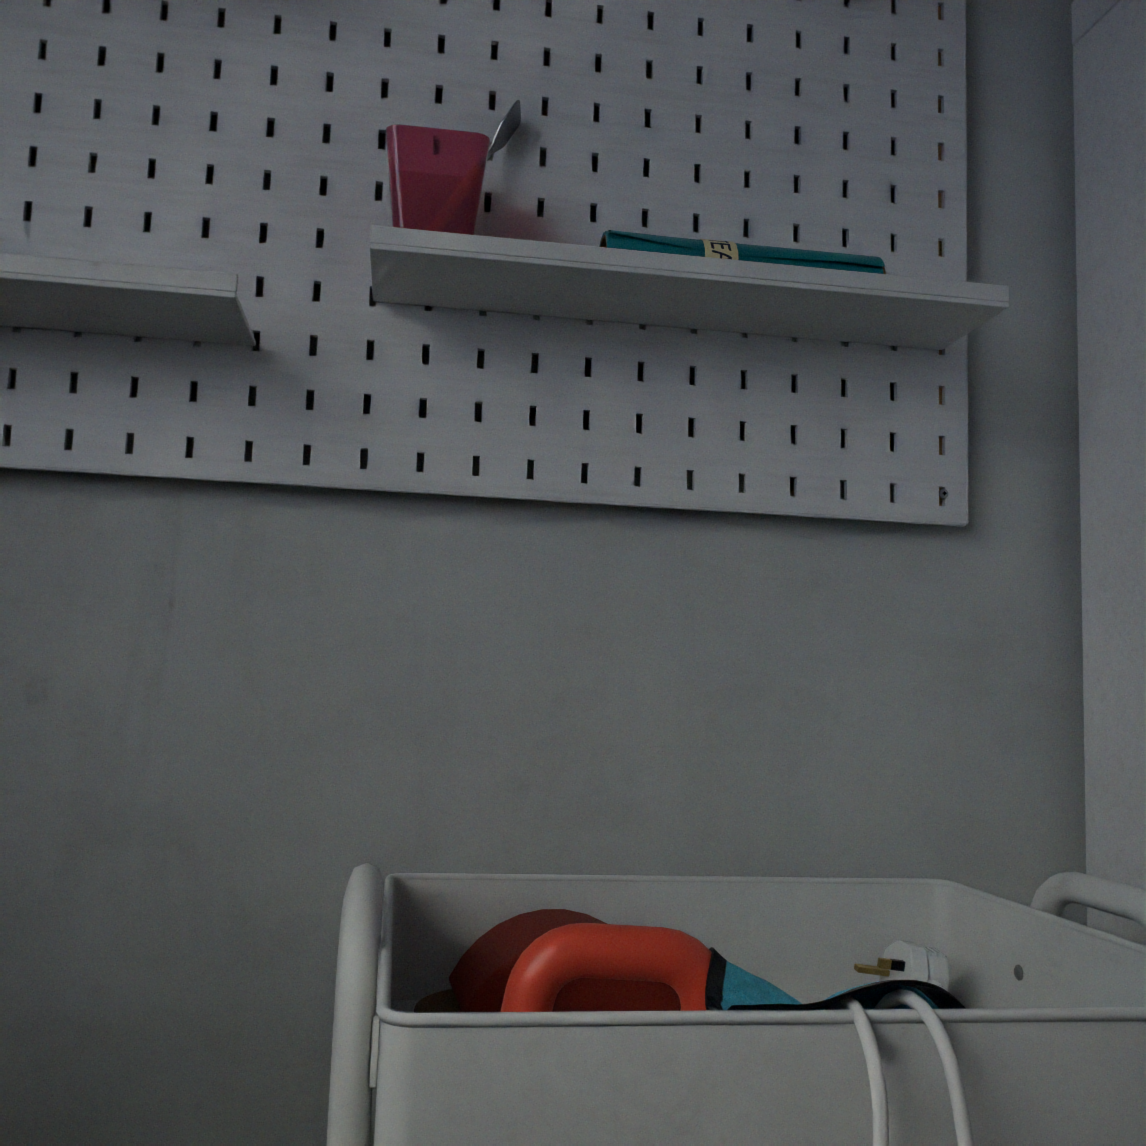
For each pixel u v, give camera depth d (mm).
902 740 872
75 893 770
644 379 848
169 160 810
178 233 806
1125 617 831
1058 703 896
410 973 766
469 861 812
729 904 805
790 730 860
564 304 814
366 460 831
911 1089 459
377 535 827
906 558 889
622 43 874
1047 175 945
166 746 789
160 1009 770
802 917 812
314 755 803
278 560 814
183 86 818
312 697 808
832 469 864
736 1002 513
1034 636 899
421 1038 431
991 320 922
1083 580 884
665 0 884
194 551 806
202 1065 770
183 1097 766
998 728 886
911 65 911
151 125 811
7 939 760
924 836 867
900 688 877
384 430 814
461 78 851
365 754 809
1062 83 956
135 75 813
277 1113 775
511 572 839
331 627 815
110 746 783
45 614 786
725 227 871
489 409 827
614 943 520
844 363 875
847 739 866
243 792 793
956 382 888
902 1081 458
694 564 862
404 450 814
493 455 824
